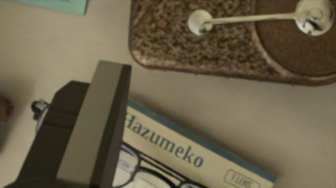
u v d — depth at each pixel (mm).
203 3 181
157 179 228
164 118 227
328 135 218
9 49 246
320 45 176
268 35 179
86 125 79
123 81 91
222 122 227
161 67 189
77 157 72
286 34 178
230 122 227
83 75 239
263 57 179
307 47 177
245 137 226
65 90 92
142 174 229
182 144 225
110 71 93
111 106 84
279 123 222
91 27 234
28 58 244
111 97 86
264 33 179
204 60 184
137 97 234
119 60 234
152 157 227
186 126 231
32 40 242
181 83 229
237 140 227
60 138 81
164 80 230
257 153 226
